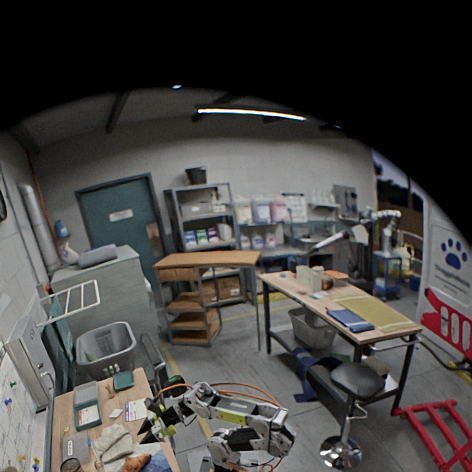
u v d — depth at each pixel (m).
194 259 2.880
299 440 2.326
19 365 1.243
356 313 1.858
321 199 3.374
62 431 1.497
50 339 1.991
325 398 2.580
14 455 0.981
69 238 3.391
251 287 3.877
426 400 2.317
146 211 3.449
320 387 2.689
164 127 2.493
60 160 2.563
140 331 2.474
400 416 2.249
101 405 1.573
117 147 2.615
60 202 2.999
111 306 2.269
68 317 2.236
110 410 1.530
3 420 0.963
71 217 3.193
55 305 1.707
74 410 1.534
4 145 1.339
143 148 2.694
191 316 3.536
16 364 1.235
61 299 2.122
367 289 2.394
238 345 3.392
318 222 3.786
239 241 3.592
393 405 2.230
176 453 2.476
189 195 3.306
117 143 2.570
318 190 3.295
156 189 3.170
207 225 3.667
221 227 3.413
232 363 3.167
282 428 0.862
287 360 3.051
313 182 3.266
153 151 2.750
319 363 2.437
